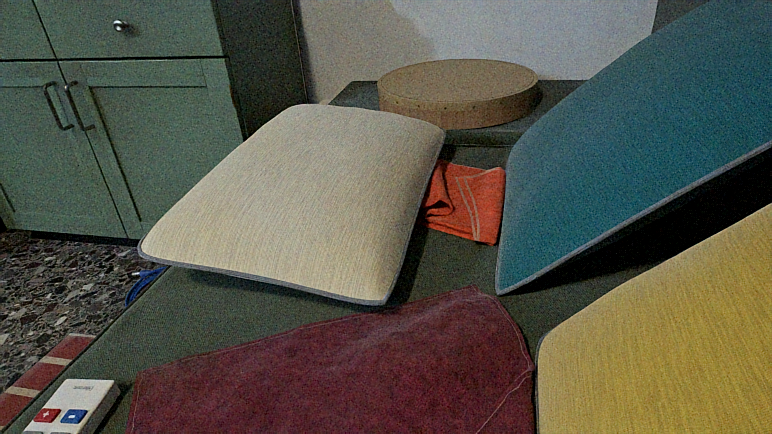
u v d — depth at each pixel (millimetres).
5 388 1053
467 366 452
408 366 447
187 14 1026
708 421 258
